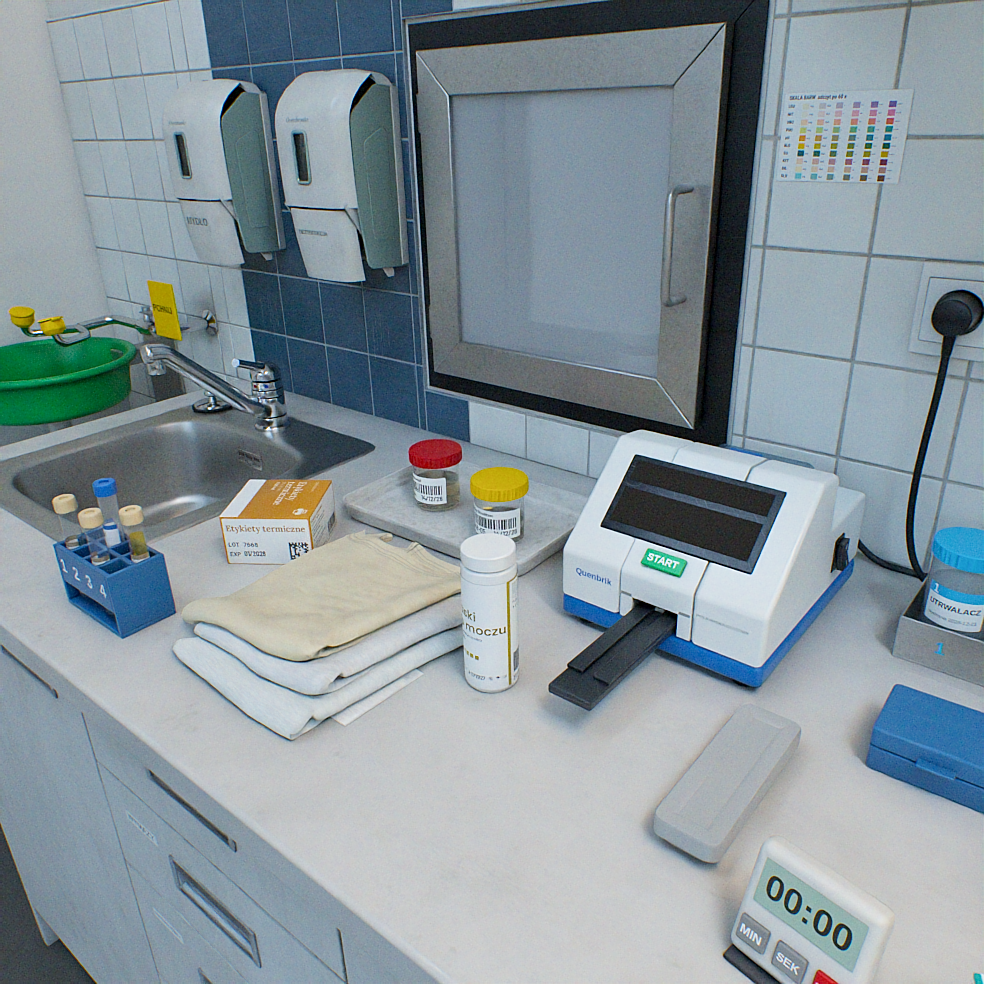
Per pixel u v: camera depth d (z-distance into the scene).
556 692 0.612
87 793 0.944
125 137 1.472
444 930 0.476
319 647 0.656
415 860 0.521
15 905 1.546
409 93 1.042
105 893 1.052
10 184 1.533
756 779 0.543
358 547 0.844
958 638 0.659
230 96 1.245
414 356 1.189
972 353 0.719
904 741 0.559
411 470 1.045
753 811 0.536
